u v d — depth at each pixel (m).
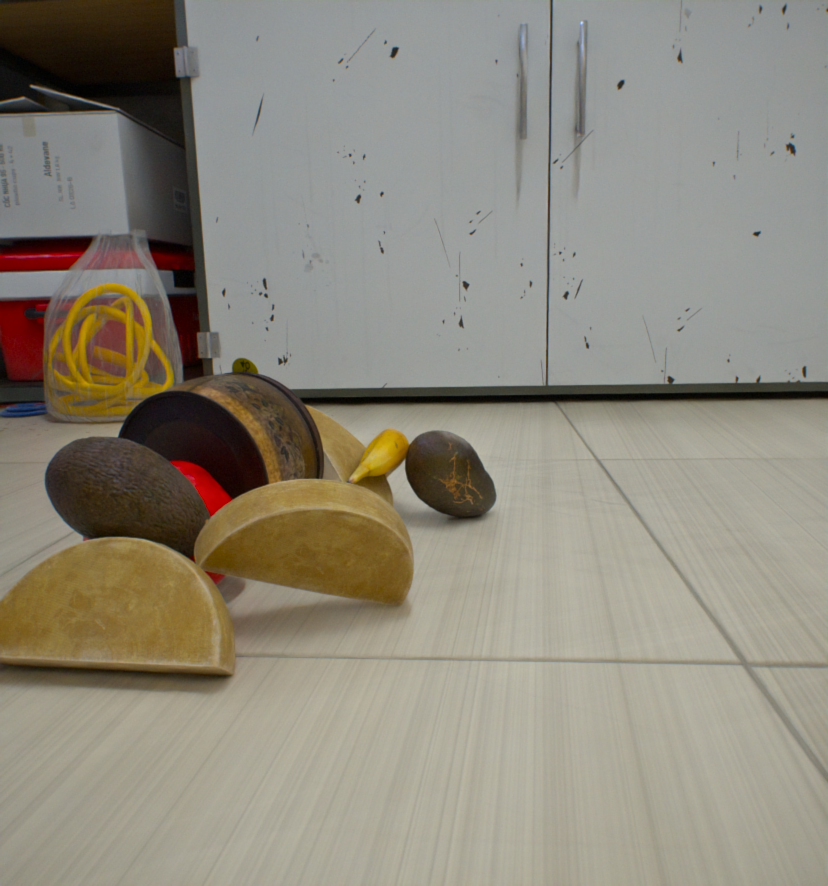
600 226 1.271
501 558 0.576
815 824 0.286
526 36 1.182
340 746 0.342
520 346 1.322
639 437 1.026
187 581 0.405
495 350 1.327
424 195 1.283
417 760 0.331
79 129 1.361
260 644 0.444
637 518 0.670
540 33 1.218
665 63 1.213
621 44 1.212
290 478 0.555
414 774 0.321
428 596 0.508
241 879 0.265
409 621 0.470
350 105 1.263
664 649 0.426
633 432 1.062
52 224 1.396
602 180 1.256
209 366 1.390
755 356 1.294
